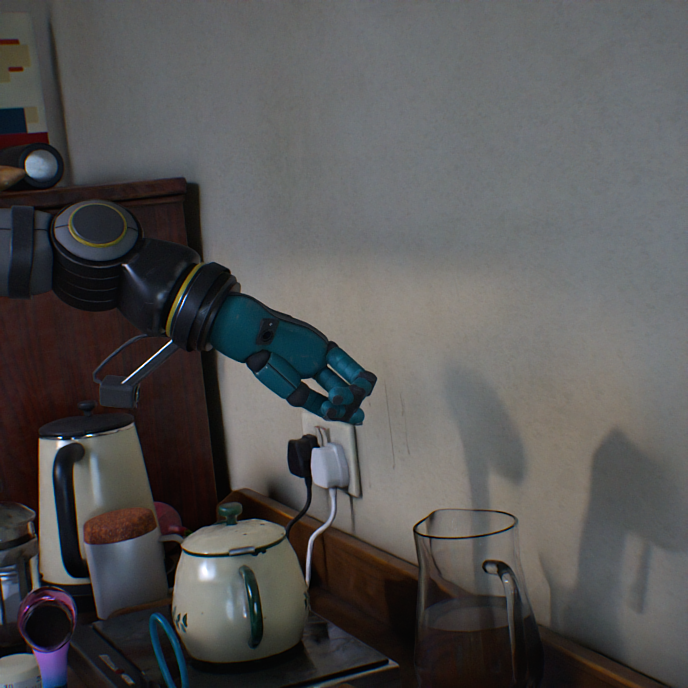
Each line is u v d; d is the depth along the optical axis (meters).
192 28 2.045
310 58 1.697
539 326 1.325
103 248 1.023
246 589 1.360
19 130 2.690
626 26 1.146
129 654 1.489
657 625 1.227
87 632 1.583
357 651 1.423
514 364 1.375
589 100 1.205
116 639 1.541
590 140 1.211
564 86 1.234
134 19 2.276
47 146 2.234
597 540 1.291
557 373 1.309
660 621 1.223
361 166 1.615
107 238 1.024
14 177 2.060
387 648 1.560
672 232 1.130
